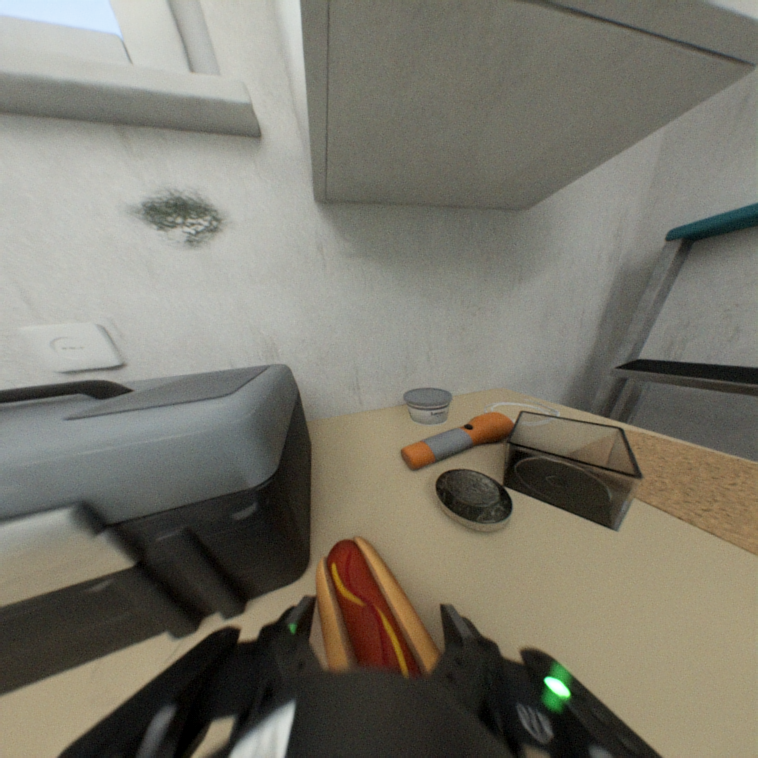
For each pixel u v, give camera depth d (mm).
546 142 232
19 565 77
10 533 73
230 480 97
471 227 364
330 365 381
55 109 215
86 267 264
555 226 402
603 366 564
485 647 78
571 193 389
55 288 264
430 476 225
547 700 66
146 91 208
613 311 509
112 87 203
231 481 97
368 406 427
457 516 158
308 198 297
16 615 89
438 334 414
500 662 74
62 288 265
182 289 295
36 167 230
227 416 96
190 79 212
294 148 276
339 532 171
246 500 102
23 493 76
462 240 367
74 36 223
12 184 230
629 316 495
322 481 233
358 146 215
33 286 258
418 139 214
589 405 603
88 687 103
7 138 220
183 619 110
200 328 314
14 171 227
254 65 245
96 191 246
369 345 387
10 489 75
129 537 91
